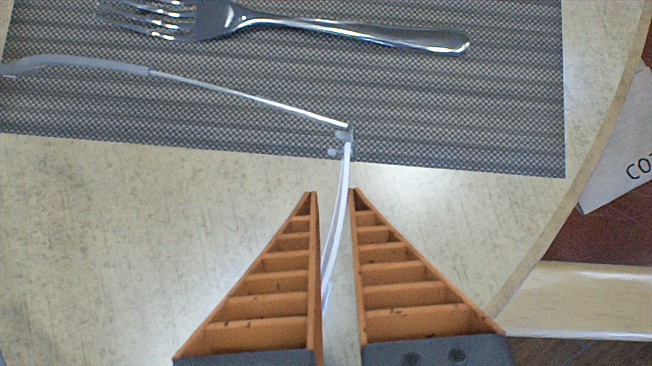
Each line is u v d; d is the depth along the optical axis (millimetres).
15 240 261
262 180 273
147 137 273
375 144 278
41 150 271
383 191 274
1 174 267
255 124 277
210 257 264
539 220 275
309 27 279
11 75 206
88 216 265
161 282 260
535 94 288
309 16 291
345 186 170
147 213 267
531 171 279
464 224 273
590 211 512
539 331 335
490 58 291
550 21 297
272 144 276
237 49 285
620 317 333
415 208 273
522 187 278
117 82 279
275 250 171
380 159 276
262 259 164
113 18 272
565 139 284
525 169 279
